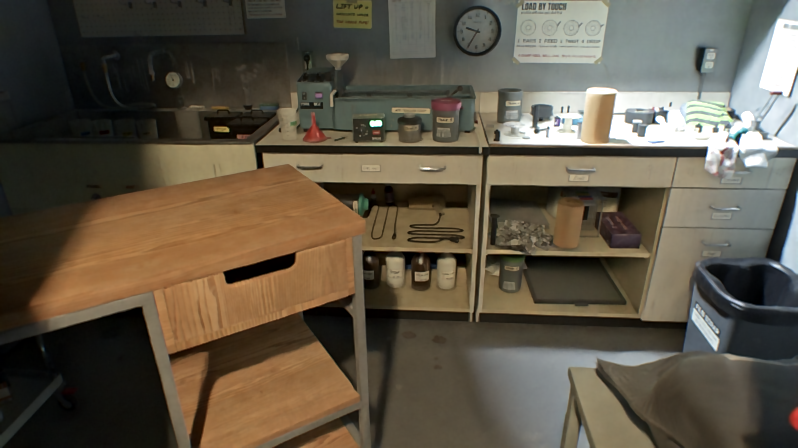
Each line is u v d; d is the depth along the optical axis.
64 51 2.585
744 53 2.282
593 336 2.334
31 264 1.014
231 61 2.530
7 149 2.171
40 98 2.472
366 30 2.421
